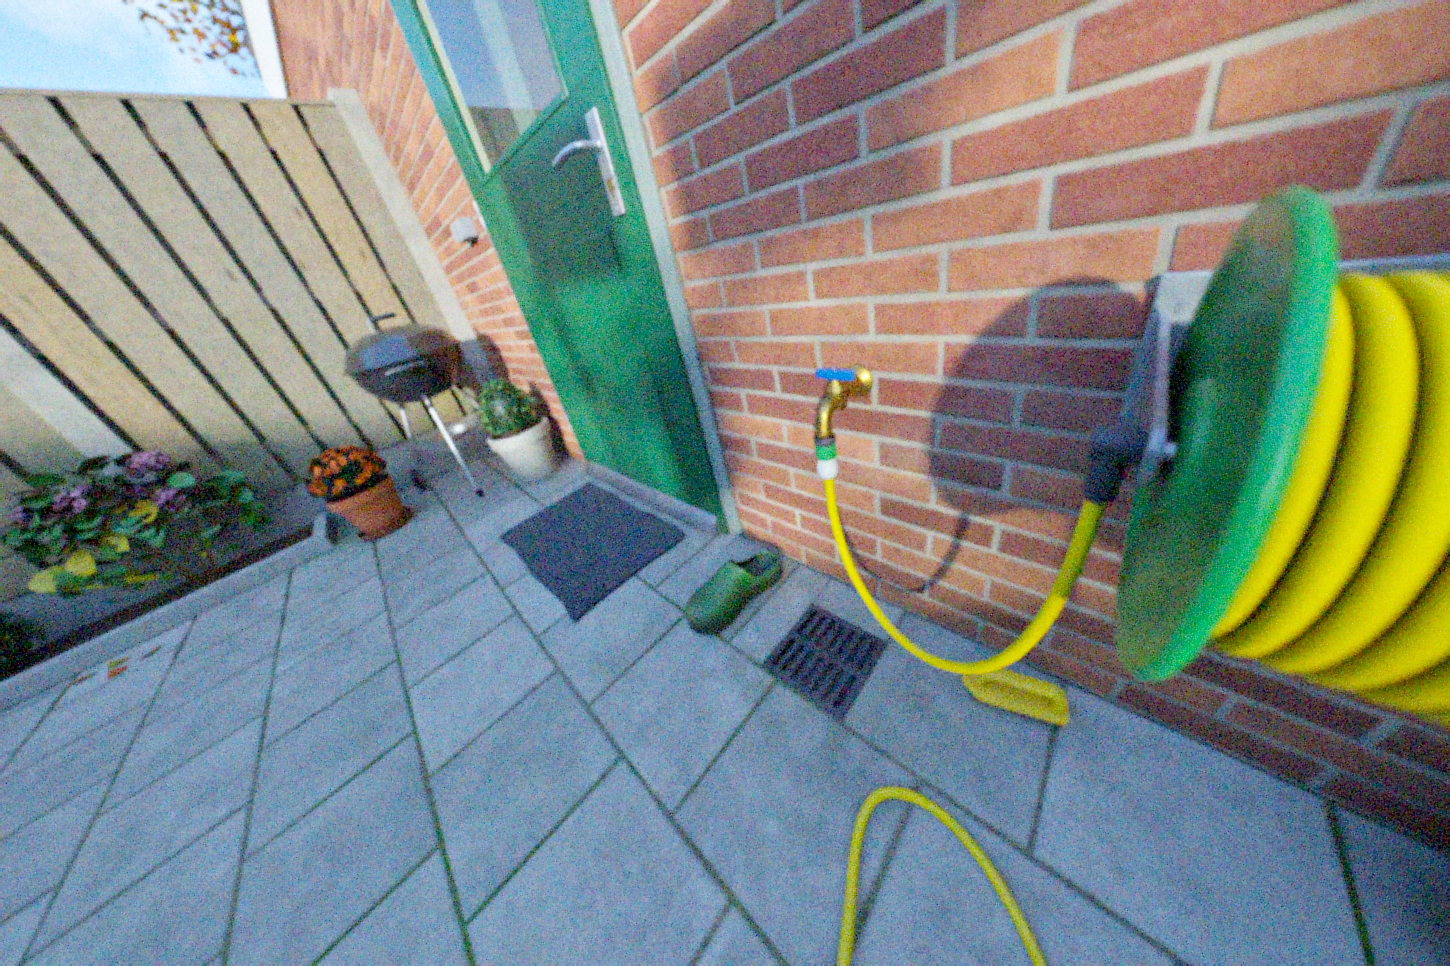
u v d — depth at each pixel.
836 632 0.874
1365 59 0.258
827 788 0.621
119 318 1.373
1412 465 0.159
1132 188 0.364
